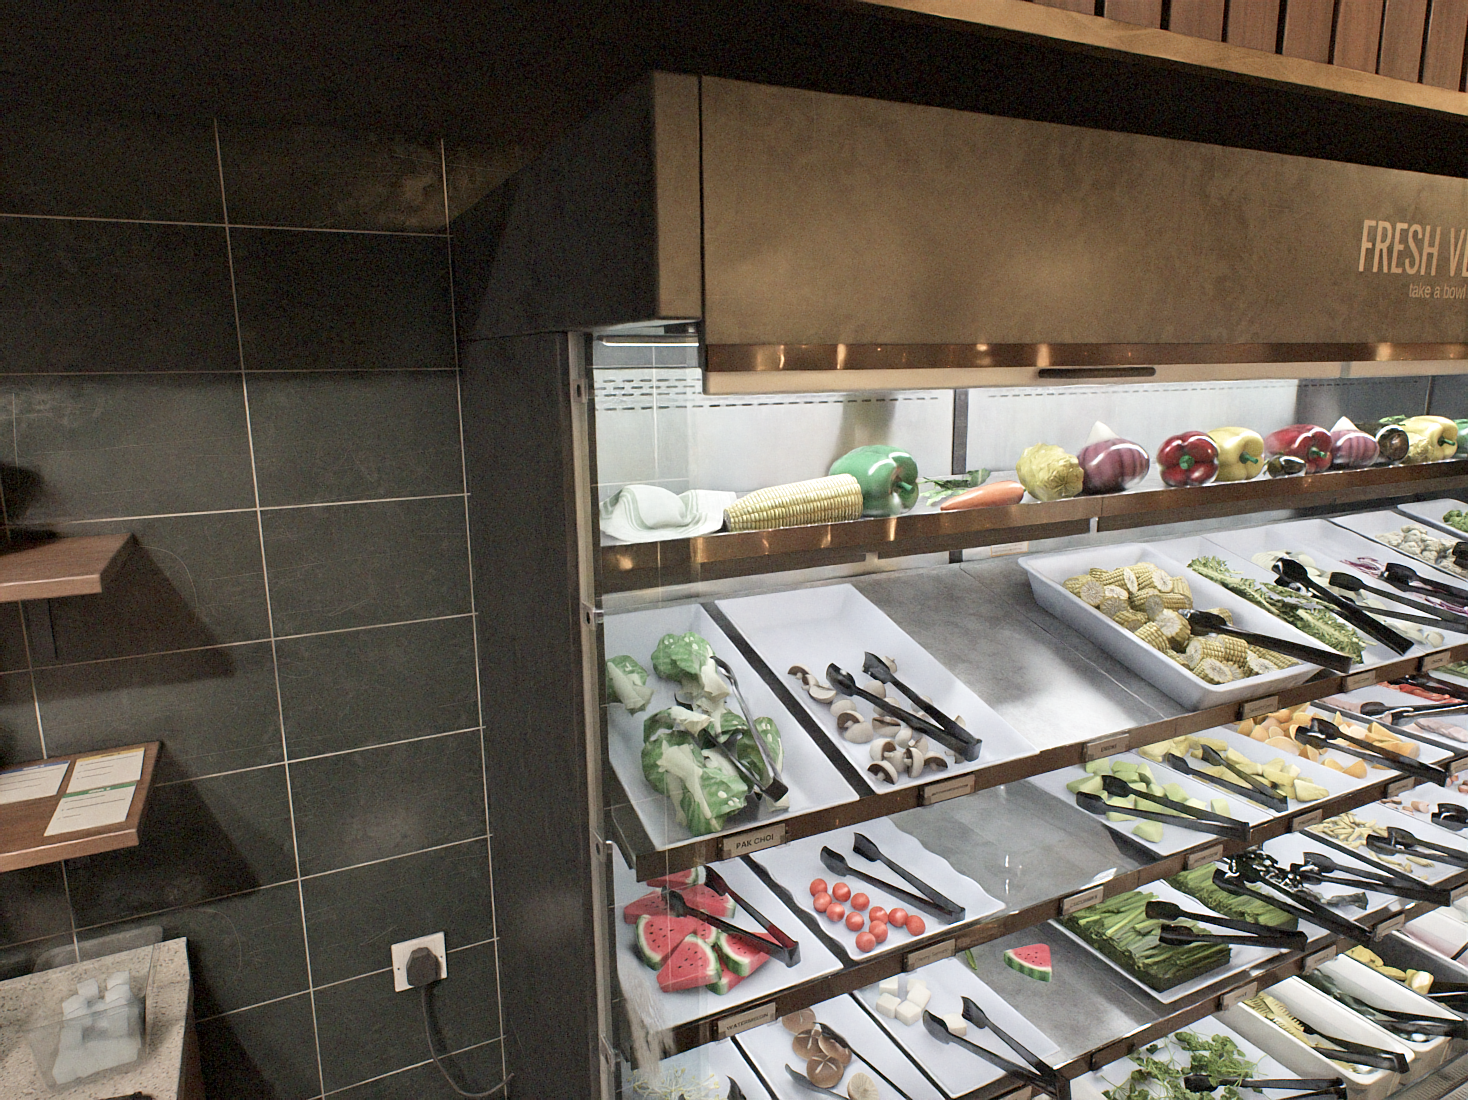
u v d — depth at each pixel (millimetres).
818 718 1267
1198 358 984
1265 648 1484
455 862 1608
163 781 1385
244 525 1375
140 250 1262
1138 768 1767
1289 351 1048
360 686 1488
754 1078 1311
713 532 1268
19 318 1217
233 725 1414
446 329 1454
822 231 767
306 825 1487
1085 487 1566
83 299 1244
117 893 1383
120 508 1302
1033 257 870
